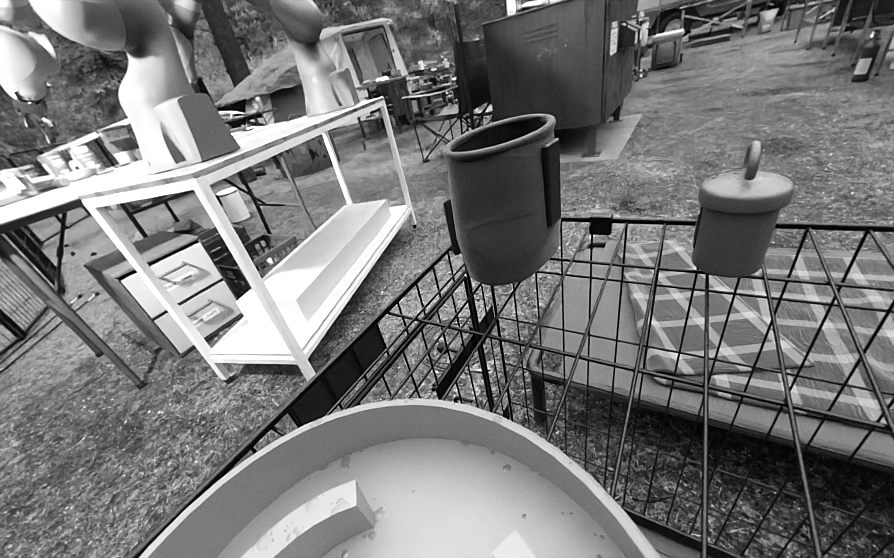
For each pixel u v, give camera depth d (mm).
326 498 160
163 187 843
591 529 152
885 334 698
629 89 3127
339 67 8024
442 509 171
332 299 1358
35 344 1945
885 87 2509
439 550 157
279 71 7493
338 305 1346
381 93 11117
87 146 1508
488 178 262
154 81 865
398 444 206
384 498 182
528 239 292
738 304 837
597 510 138
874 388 186
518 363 253
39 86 1135
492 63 2583
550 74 2432
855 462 540
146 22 841
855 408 589
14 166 4349
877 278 817
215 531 170
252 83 7457
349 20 16903
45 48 1102
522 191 270
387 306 346
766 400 196
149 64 867
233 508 174
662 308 880
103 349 1307
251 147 987
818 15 4054
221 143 954
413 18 18093
